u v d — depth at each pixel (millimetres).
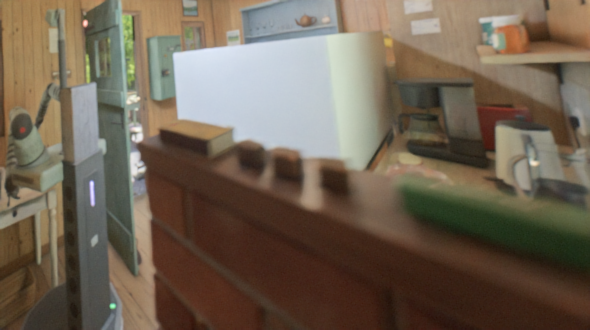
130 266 2128
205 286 319
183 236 351
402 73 1735
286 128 1316
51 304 1573
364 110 1441
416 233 176
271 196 242
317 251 211
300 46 1255
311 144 1221
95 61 2693
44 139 2515
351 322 197
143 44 3402
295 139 1281
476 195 174
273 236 246
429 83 1305
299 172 261
